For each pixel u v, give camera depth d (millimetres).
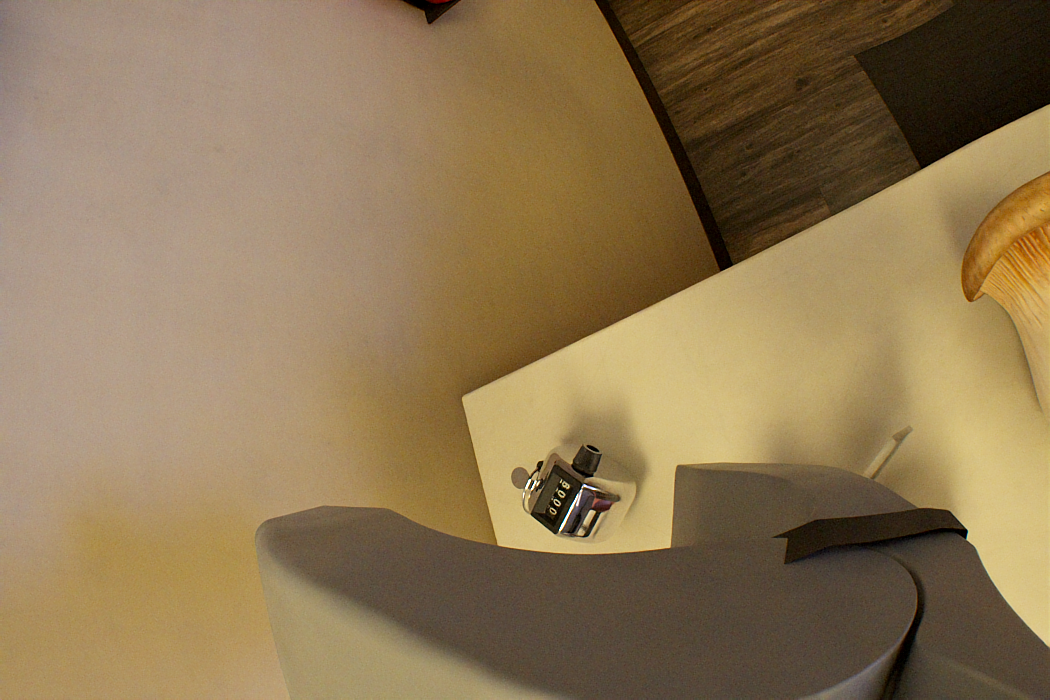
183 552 282
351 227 466
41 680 181
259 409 353
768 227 1184
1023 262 145
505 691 52
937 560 57
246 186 402
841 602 57
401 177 534
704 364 310
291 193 432
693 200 1187
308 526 108
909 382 240
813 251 276
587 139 892
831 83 1080
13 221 242
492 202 628
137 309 311
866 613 52
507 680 52
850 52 1034
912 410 237
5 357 223
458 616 65
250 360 361
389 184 518
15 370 228
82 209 293
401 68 600
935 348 230
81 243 288
